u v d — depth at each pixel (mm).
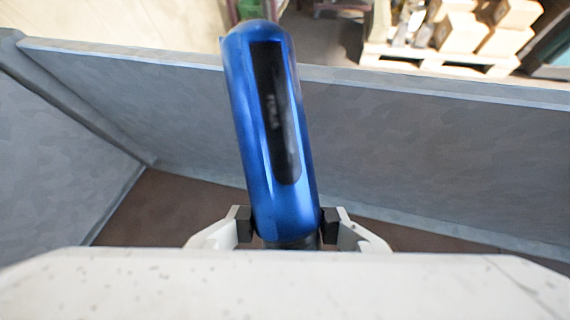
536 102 148
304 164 93
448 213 351
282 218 90
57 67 260
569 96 149
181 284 58
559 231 307
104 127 364
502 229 353
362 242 86
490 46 1428
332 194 411
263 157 88
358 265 65
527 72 1586
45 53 240
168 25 1244
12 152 274
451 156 219
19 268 61
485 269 64
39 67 269
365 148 246
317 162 308
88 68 245
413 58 1682
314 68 184
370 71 178
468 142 196
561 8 1238
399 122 195
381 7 1715
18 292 54
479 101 156
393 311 51
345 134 232
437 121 183
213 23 1670
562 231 304
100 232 406
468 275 62
